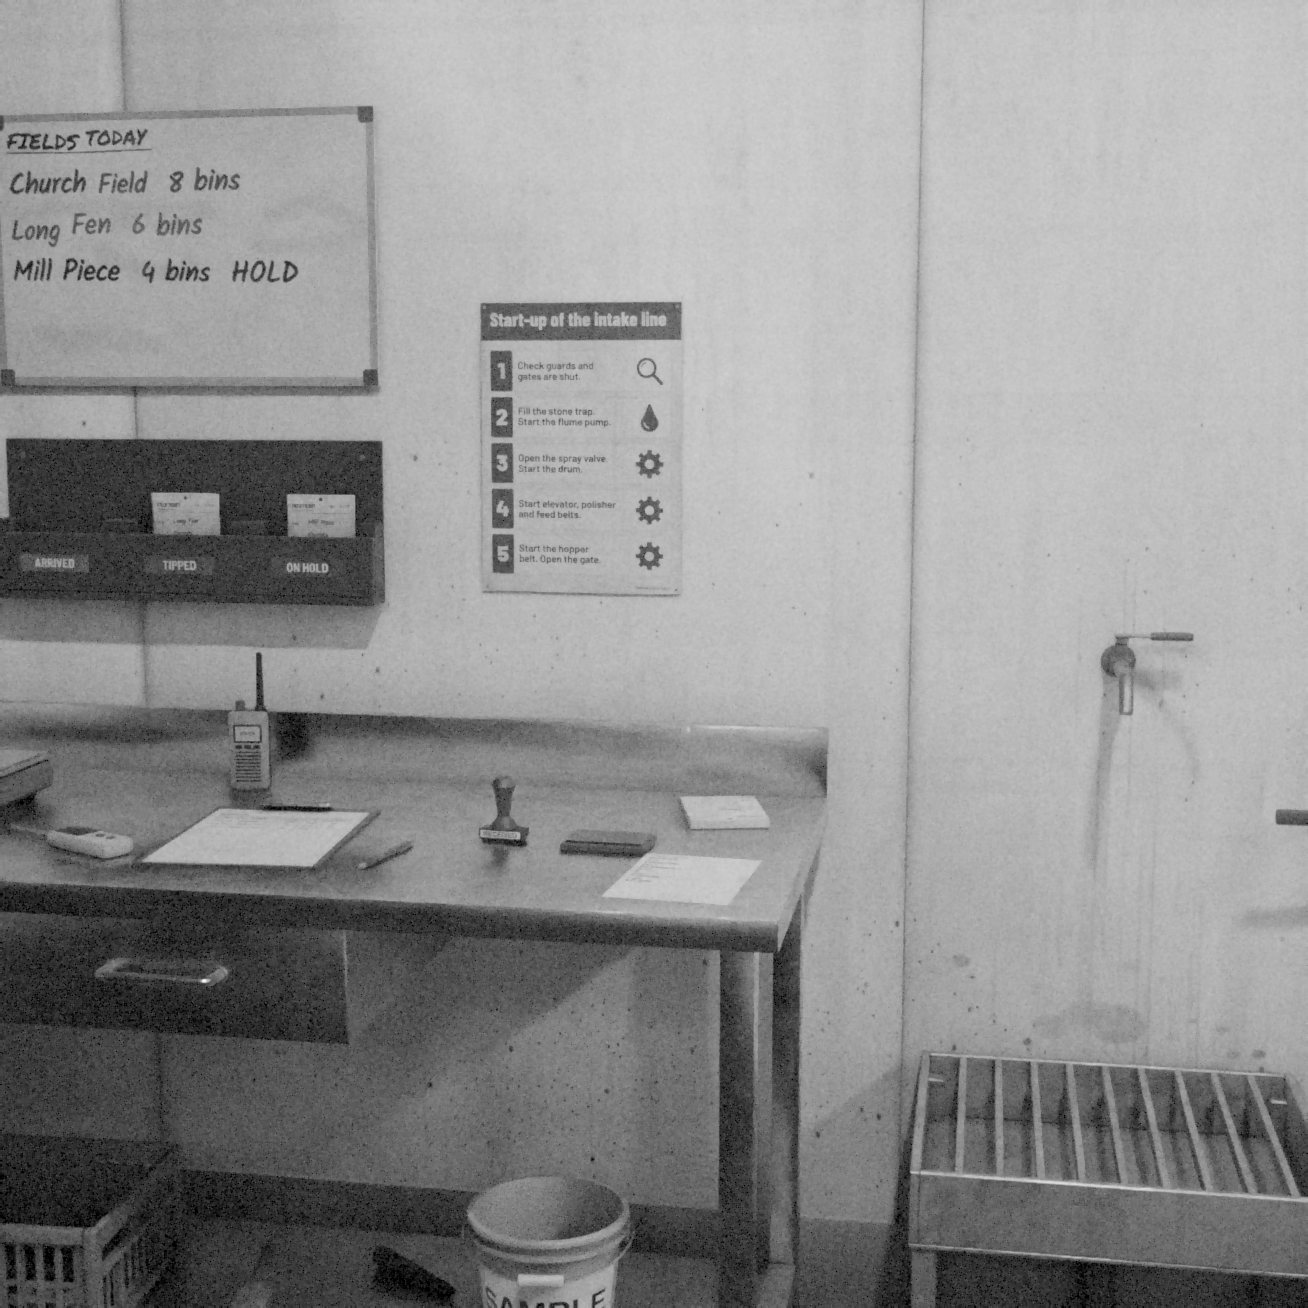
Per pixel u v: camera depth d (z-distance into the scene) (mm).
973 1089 2749
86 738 2884
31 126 2816
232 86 2768
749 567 2733
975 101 2589
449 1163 2945
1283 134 2527
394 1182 2966
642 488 2740
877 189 2628
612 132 2681
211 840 2420
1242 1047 2705
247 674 2891
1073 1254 2316
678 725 2720
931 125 2604
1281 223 2542
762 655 2748
